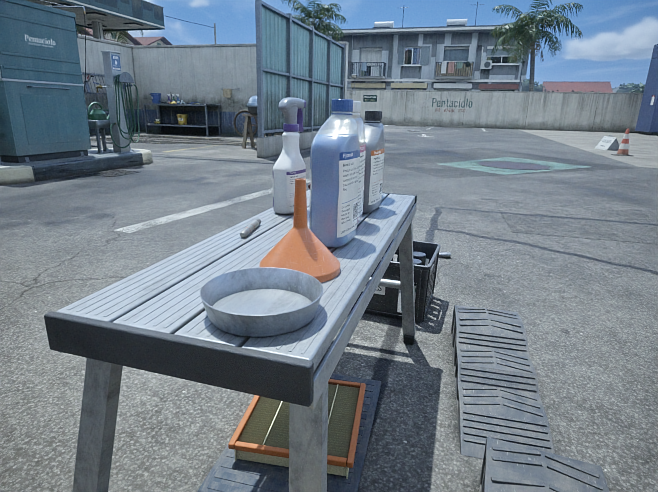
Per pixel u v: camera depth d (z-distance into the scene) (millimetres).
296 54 7661
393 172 5429
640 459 962
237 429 934
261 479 873
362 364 1297
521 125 23144
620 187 4708
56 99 4576
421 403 1129
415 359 1330
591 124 22202
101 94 11039
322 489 483
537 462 798
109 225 2722
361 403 1027
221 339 450
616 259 2315
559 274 2075
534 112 22800
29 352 1315
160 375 1219
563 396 1172
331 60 9579
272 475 881
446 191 4202
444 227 2876
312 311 478
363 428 1020
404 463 935
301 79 7981
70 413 1061
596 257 2340
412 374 1253
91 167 4784
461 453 964
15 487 853
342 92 10457
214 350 433
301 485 485
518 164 6602
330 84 9491
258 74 6289
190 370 450
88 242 2376
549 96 22405
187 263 666
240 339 452
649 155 8835
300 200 613
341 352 525
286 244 618
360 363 1302
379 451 966
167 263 664
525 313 1657
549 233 2786
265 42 6480
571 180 5132
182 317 495
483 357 1213
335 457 865
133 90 12074
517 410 1046
